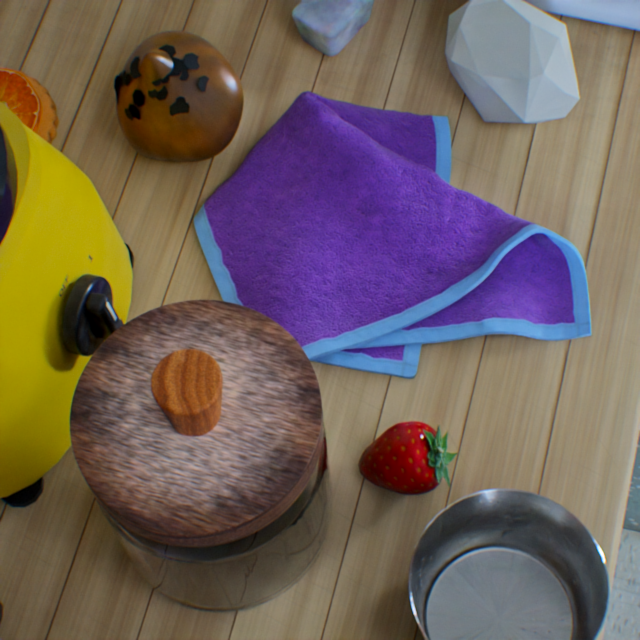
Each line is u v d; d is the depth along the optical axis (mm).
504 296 699
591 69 765
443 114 757
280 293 705
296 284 706
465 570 646
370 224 718
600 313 701
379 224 718
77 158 758
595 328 697
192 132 714
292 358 570
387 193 719
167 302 717
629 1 750
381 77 770
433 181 722
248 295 710
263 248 719
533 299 702
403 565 650
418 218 717
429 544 612
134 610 648
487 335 699
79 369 649
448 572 646
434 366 693
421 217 717
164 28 793
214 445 556
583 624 618
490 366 692
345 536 658
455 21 736
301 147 730
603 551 648
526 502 610
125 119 726
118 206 743
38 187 603
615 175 735
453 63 732
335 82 770
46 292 613
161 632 643
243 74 776
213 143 722
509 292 701
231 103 716
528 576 644
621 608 1553
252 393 564
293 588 648
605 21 762
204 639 640
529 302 701
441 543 625
